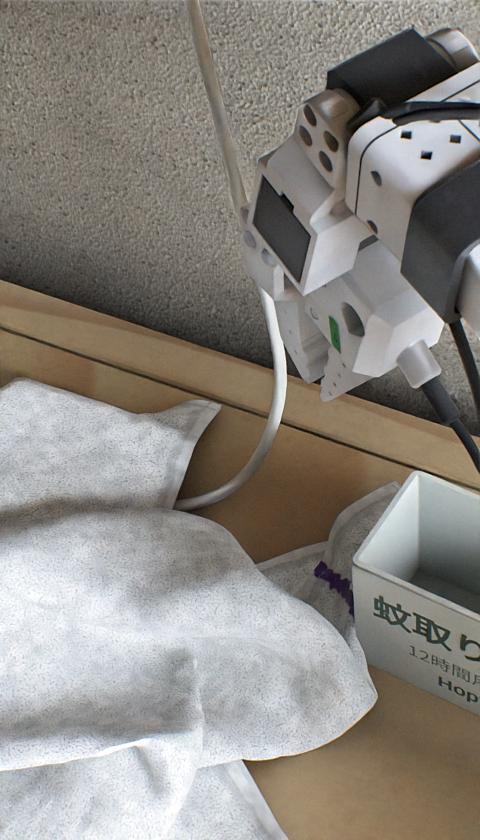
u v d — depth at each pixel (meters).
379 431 0.854
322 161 0.591
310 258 0.612
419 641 0.749
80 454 0.813
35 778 0.727
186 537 0.773
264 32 0.770
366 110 0.568
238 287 0.886
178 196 0.861
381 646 0.766
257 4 0.761
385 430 0.854
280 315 0.716
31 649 0.755
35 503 0.788
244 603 0.742
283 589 0.802
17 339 0.901
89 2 0.802
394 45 0.589
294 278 0.630
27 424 0.814
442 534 0.779
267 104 0.797
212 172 0.840
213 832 0.732
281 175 0.602
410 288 0.637
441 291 0.560
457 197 0.550
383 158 0.560
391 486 0.817
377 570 0.734
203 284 0.896
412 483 0.761
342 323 0.654
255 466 0.824
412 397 0.886
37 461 0.803
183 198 0.861
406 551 0.784
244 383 0.876
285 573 0.806
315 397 0.868
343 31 0.751
